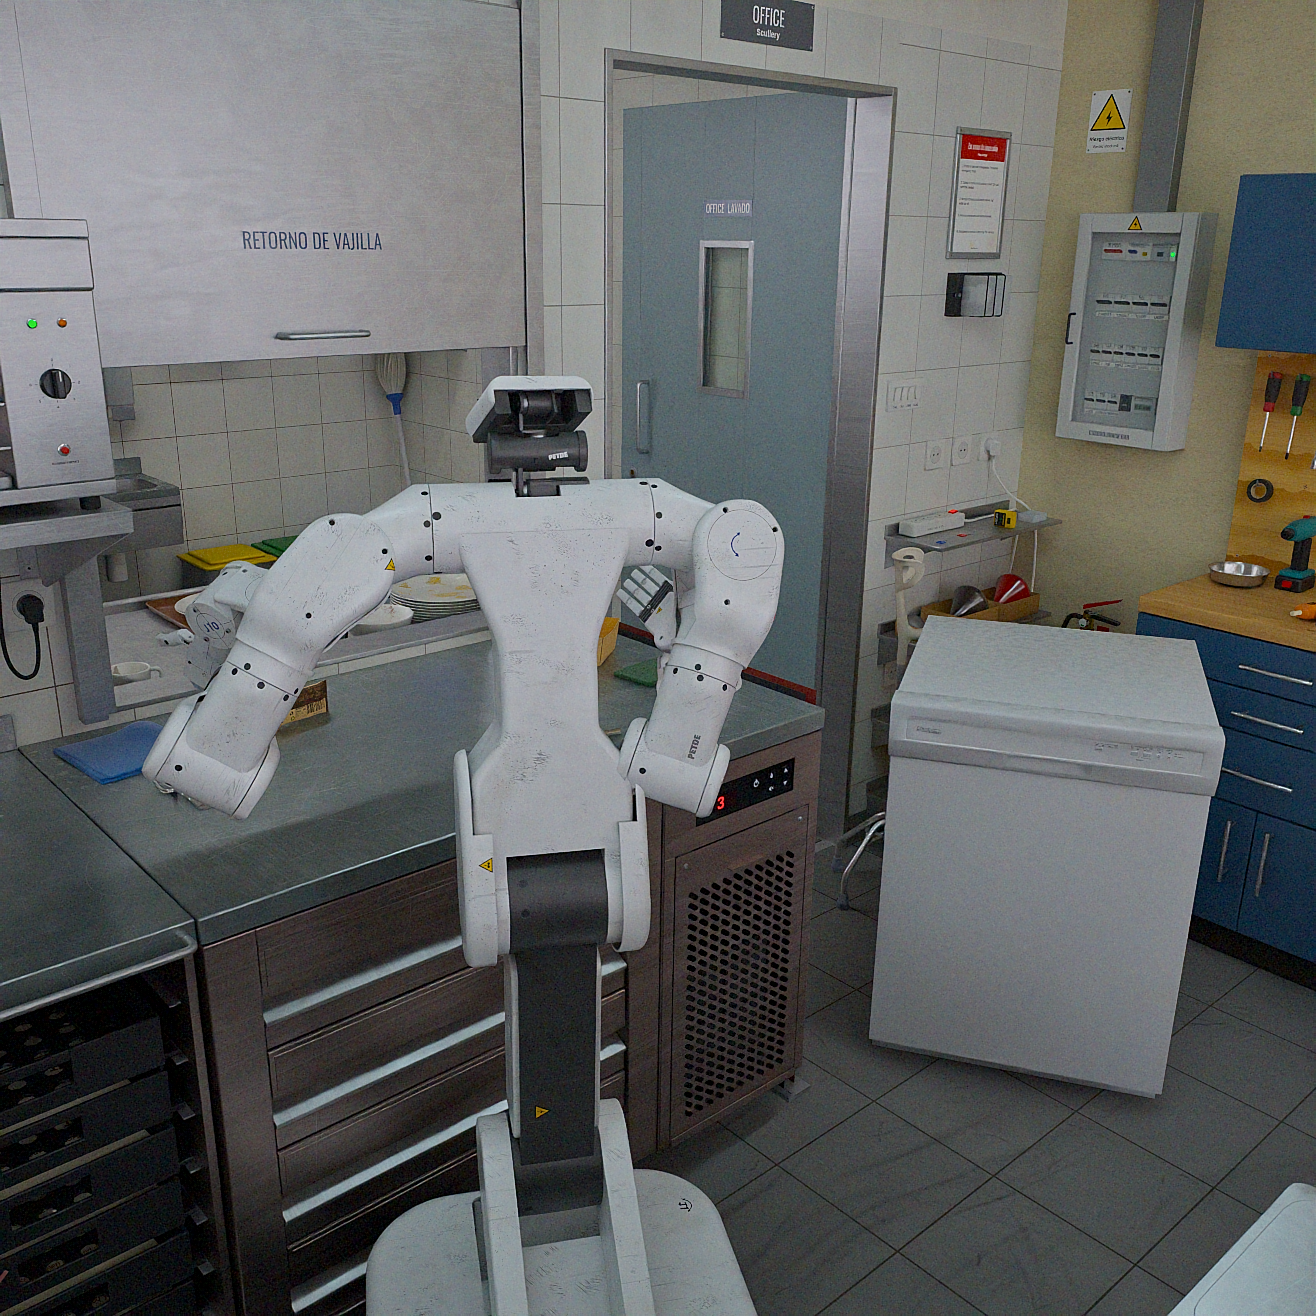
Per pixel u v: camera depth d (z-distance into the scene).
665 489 1.457
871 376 3.381
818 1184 2.467
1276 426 3.314
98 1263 1.716
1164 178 3.391
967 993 2.699
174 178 2.064
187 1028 1.690
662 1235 1.826
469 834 1.457
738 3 2.766
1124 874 2.516
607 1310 1.672
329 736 2.205
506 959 1.588
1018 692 2.573
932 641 2.892
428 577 3.095
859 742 3.753
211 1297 1.870
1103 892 2.541
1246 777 3.046
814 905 3.499
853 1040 2.912
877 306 3.320
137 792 1.974
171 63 2.018
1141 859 2.497
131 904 1.647
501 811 1.469
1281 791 3.033
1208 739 2.358
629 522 1.436
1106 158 3.550
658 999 2.265
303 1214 1.853
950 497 3.751
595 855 1.523
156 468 4.768
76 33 1.919
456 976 1.941
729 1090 2.532
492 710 2.336
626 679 2.506
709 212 3.713
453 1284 1.736
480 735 2.219
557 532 1.419
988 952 2.656
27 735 2.152
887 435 3.484
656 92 3.828
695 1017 2.348
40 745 2.148
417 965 1.879
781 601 3.815
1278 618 3.024
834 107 3.307
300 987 1.784
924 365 3.515
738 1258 2.285
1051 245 3.726
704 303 3.811
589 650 1.454
